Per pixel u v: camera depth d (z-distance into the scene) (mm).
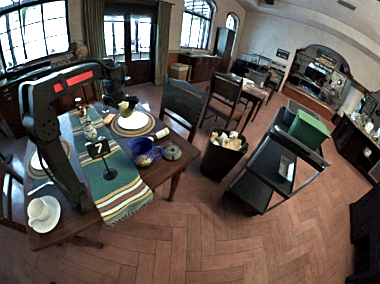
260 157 973
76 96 2371
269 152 1024
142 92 3114
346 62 1843
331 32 1825
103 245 742
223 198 1155
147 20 2477
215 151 1135
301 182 1217
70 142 647
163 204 1098
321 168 427
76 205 322
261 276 496
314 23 2179
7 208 335
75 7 1429
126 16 2132
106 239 787
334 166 1350
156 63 3162
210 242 821
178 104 1094
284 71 4319
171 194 1003
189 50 3743
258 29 4479
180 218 998
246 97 1675
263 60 5002
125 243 788
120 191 467
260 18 4120
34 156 502
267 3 3040
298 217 851
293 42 3519
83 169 522
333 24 1451
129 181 507
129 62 2998
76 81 261
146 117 862
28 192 365
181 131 1989
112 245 757
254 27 4573
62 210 359
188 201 1132
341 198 804
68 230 308
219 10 3490
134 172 544
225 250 752
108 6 1816
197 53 4042
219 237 850
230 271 599
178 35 3178
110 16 1965
